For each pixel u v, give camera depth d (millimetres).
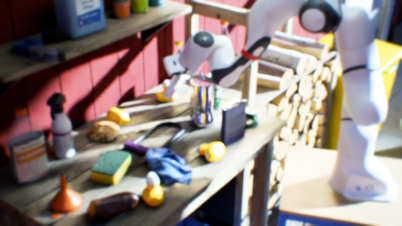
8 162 1810
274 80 2472
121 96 2174
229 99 2398
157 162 1753
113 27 1796
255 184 2189
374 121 1589
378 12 4637
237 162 1833
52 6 1760
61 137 1770
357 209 1734
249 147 1894
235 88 2499
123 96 2184
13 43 1580
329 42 3478
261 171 2140
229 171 1803
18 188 1667
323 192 1808
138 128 1999
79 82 1959
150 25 1860
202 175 1738
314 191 1812
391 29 5023
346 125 1737
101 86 2060
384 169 1801
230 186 2605
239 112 1878
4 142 1771
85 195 1638
